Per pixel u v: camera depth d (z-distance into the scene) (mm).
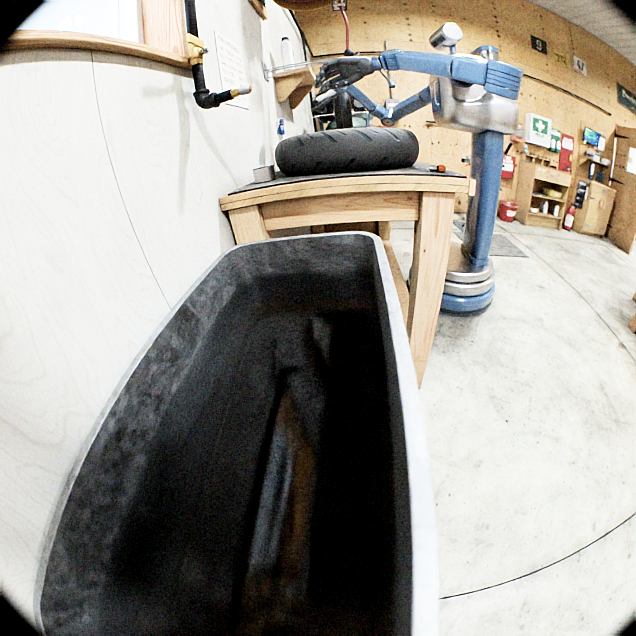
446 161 2658
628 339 954
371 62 576
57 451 153
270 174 621
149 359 293
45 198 144
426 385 1071
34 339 150
